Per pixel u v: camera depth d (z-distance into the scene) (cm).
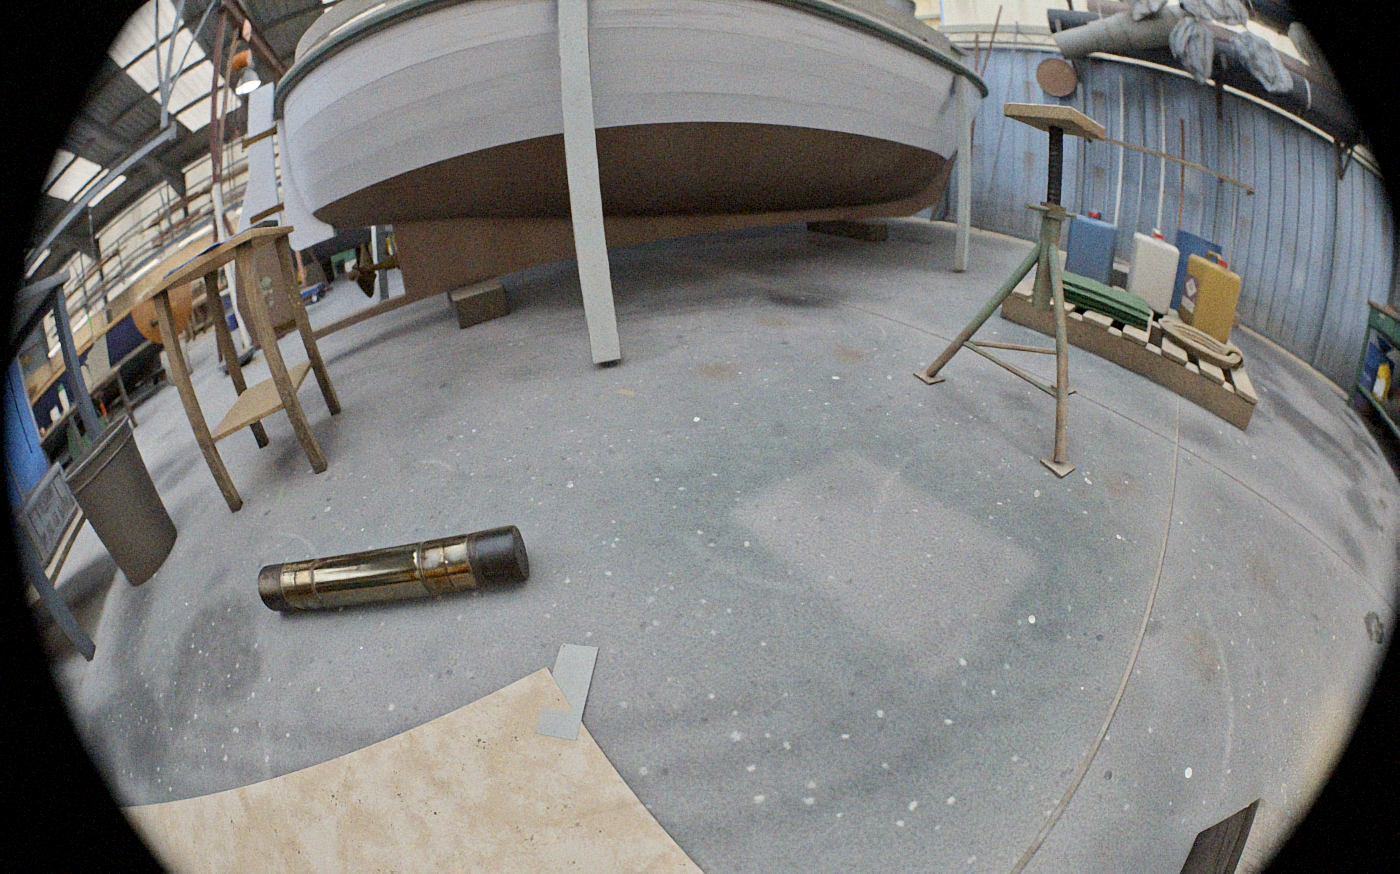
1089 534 56.5
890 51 129.0
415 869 20.9
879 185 247.8
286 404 71.0
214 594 44.5
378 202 125.7
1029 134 328.1
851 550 61.6
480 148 116.9
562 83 85.3
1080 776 26.2
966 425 87.2
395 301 159.9
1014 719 35.2
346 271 592.0
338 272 577.1
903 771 33.5
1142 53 154.2
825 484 74.6
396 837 23.5
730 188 196.5
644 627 52.3
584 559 62.4
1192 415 83.2
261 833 14.4
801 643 49.3
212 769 17.3
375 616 50.1
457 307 158.8
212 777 16.2
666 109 124.7
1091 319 117.4
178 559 48.3
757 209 250.4
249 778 20.4
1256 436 68.9
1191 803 14.2
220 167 138.7
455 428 96.1
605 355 116.3
